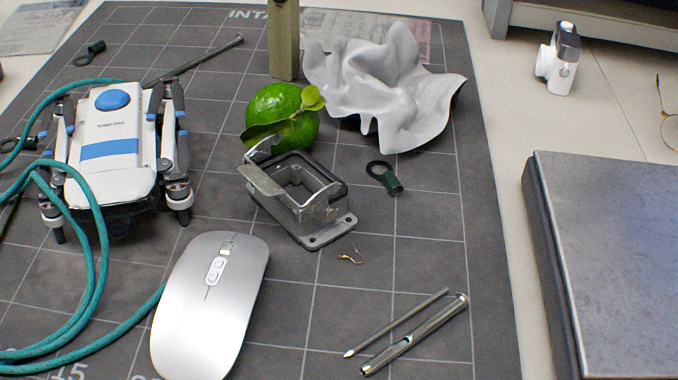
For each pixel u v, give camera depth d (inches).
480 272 15.14
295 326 13.73
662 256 13.72
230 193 17.15
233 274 13.62
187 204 15.60
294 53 21.17
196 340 12.48
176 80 17.80
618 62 25.05
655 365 11.24
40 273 14.49
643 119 21.46
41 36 25.06
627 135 20.53
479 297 14.51
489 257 15.55
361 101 20.05
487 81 22.85
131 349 12.96
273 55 21.42
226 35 24.70
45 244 15.28
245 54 23.44
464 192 17.52
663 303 12.55
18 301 13.73
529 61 24.38
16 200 16.21
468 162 18.62
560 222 14.61
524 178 17.35
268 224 16.26
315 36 24.66
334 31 25.08
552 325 13.34
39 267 14.64
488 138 19.92
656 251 13.86
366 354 13.19
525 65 24.08
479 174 18.19
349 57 19.89
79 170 14.69
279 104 17.17
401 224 16.42
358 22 25.86
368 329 13.72
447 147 19.17
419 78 21.27
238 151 18.65
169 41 24.26
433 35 25.35
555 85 22.14
